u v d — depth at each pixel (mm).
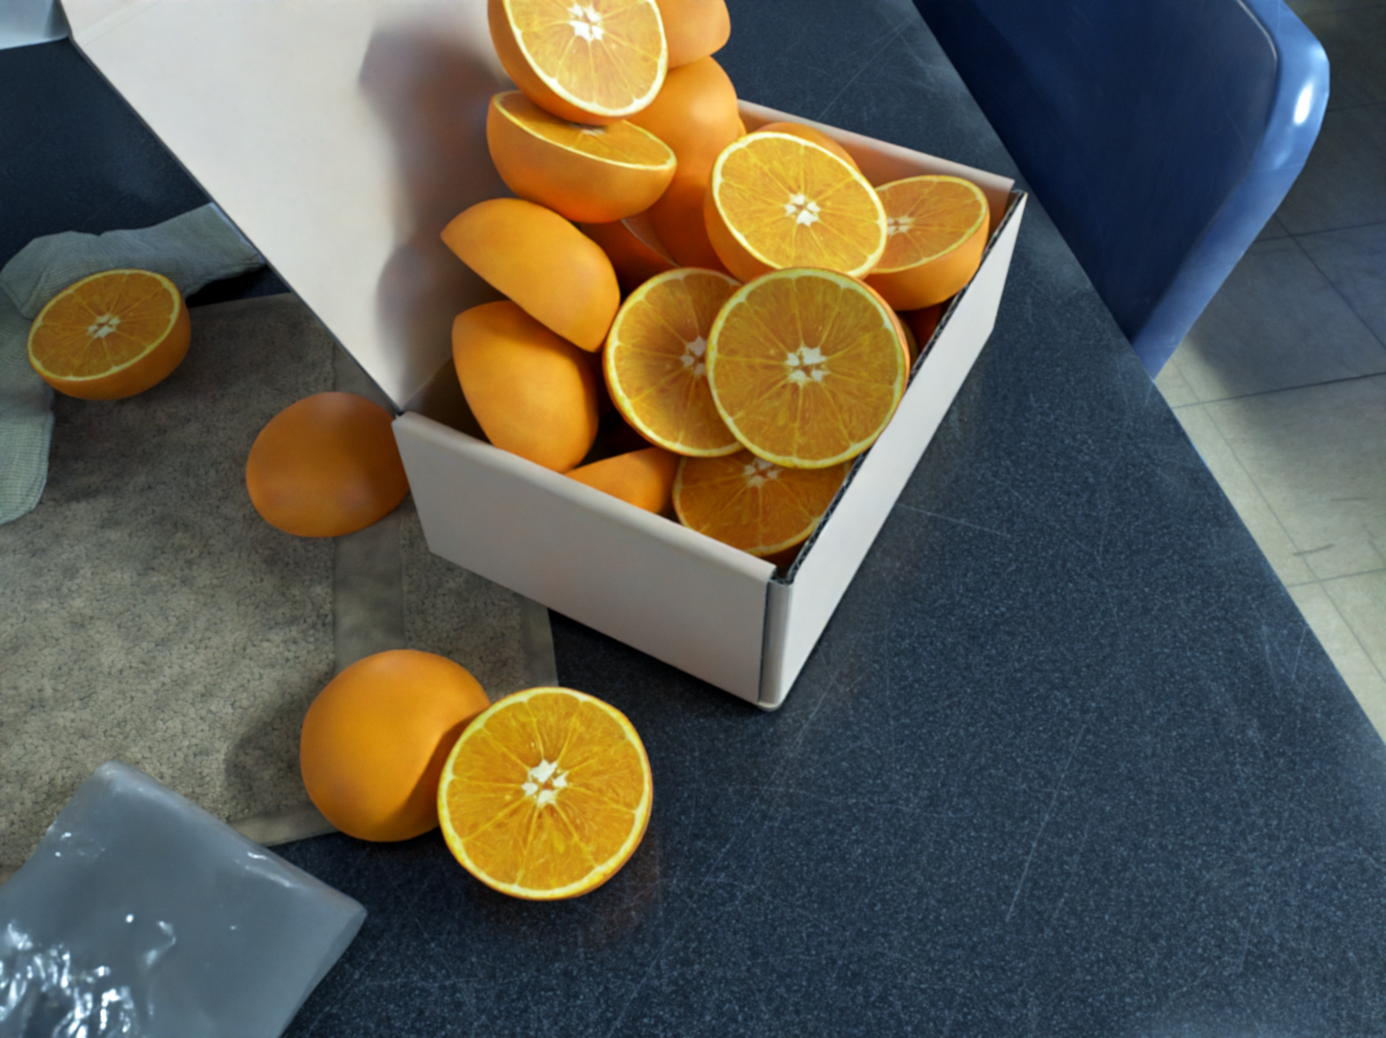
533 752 392
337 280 411
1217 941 383
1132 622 463
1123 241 688
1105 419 533
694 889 397
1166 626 461
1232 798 415
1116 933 386
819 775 423
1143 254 656
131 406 543
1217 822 409
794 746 431
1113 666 450
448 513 449
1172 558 482
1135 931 386
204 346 568
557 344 420
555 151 400
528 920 392
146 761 427
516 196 469
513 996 376
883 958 382
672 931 388
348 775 393
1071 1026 368
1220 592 471
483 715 399
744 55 737
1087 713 437
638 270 459
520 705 400
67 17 356
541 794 385
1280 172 566
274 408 541
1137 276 655
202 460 521
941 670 450
